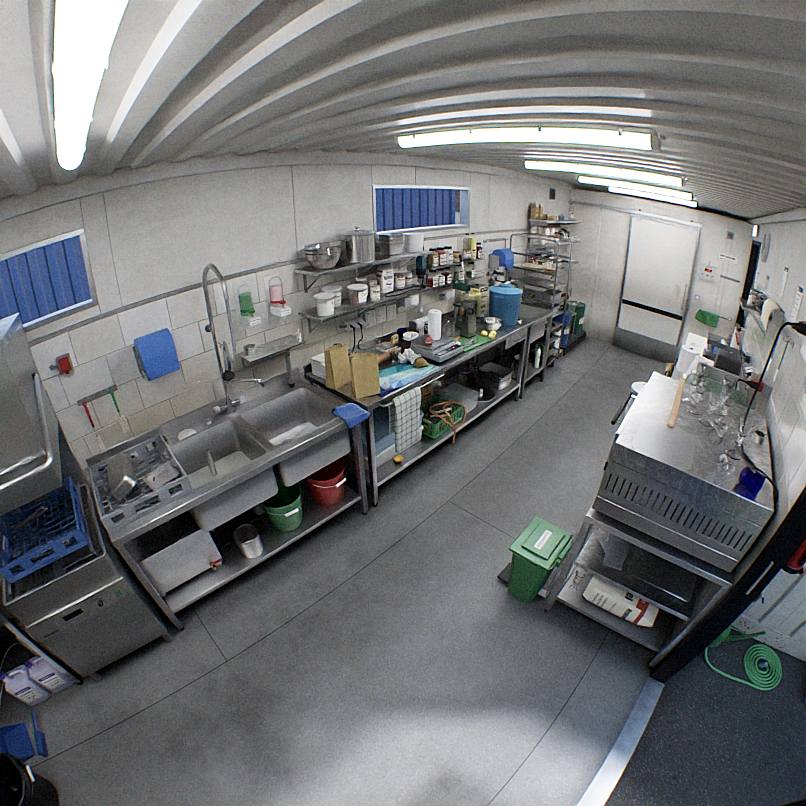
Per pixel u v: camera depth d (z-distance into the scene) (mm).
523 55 582
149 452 1973
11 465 962
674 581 1528
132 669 1549
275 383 2648
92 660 1357
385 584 2259
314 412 2700
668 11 264
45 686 1198
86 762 973
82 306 1567
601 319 5679
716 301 4185
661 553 1339
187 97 738
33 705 1121
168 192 1697
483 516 2745
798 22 151
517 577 2010
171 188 1699
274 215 2225
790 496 912
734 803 675
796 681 1065
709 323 4333
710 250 3991
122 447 1941
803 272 1294
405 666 1760
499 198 3878
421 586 2238
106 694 1362
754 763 801
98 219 1474
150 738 1214
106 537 1555
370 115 1223
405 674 1716
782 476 1065
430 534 2619
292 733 1391
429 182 3066
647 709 1306
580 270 5628
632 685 1457
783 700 1013
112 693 1379
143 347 1749
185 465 2182
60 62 255
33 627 1078
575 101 861
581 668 1624
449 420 3321
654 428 1463
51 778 812
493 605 2079
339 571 2348
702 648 1201
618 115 928
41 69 303
